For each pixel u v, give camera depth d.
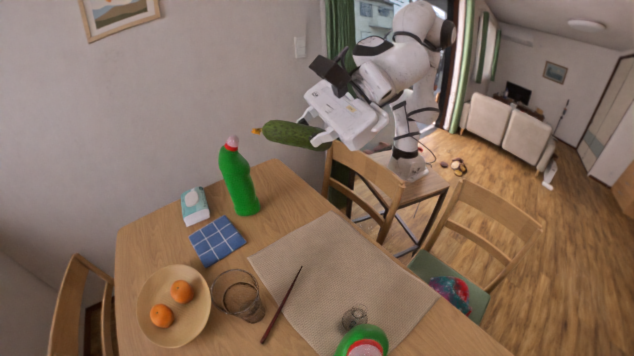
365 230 1.461
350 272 0.498
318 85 0.442
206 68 0.785
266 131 0.403
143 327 0.323
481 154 2.196
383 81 0.308
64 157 0.502
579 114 2.038
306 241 0.584
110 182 0.709
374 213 0.808
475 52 2.486
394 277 0.469
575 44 1.571
